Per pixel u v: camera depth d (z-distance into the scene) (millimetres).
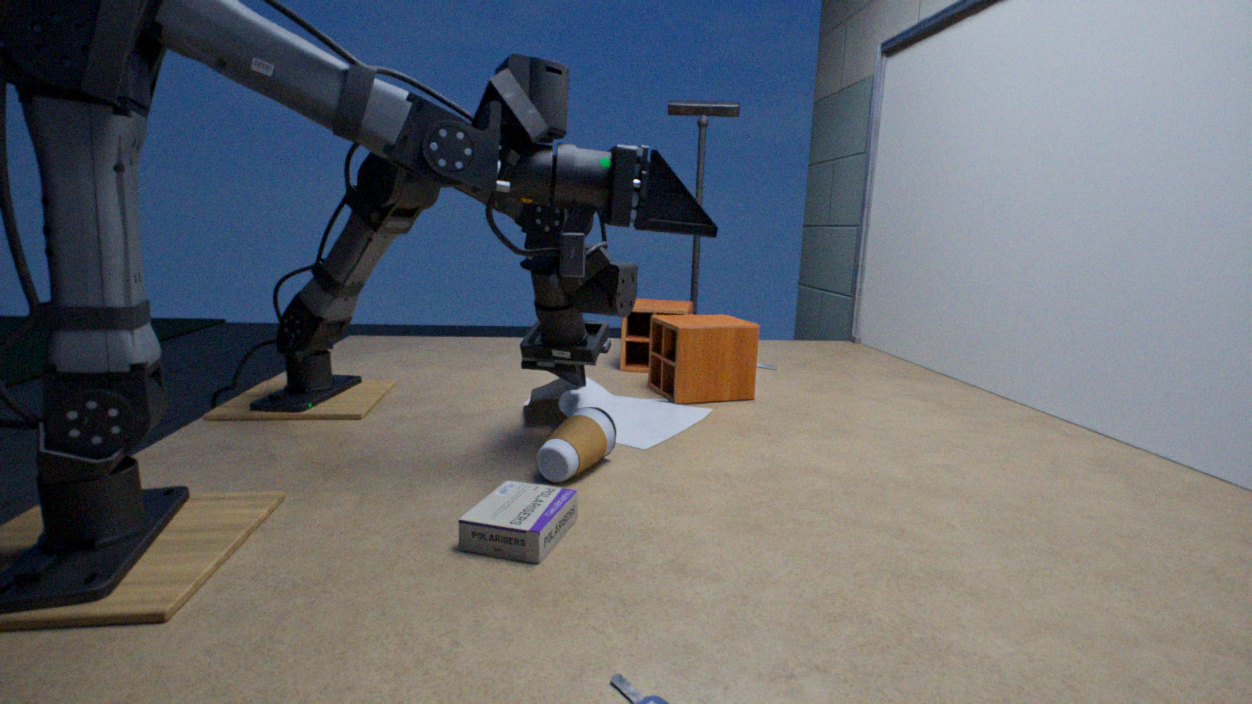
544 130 574
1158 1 874
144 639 418
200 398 3946
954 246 1310
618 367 1292
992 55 1201
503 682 392
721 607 479
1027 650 442
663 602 483
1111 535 624
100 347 468
